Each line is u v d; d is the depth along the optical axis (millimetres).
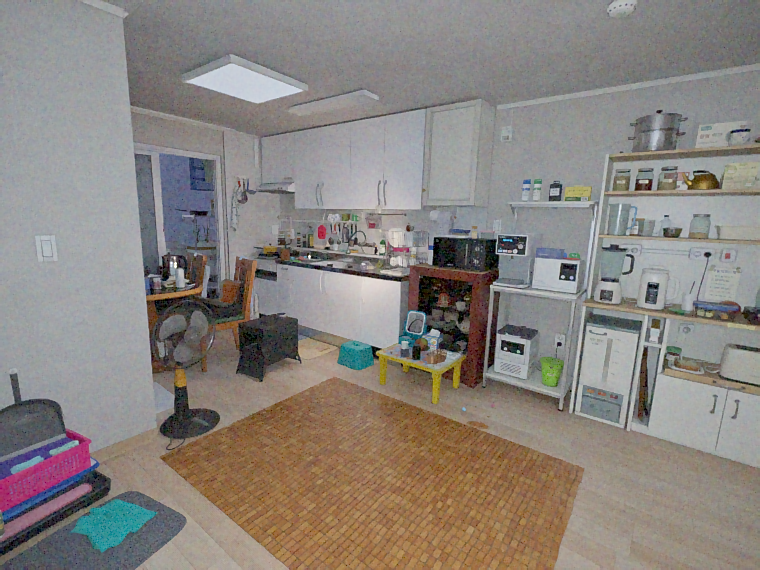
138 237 2010
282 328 3167
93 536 1491
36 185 1662
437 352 2770
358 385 2999
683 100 2416
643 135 2351
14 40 1550
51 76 1654
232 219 4403
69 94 1710
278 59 2338
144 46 2213
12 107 1571
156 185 3805
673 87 2438
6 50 1536
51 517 1548
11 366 1674
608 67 2307
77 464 1714
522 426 2477
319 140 4007
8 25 1531
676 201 2477
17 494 1523
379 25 1892
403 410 2627
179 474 1917
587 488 1910
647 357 2630
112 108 1845
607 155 2465
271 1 1710
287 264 4066
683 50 2058
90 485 1722
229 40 2104
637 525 1683
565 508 1771
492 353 3288
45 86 1643
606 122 2682
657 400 2323
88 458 1752
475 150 2980
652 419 2351
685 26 1814
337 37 2031
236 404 2650
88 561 1416
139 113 3579
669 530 1660
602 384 2519
